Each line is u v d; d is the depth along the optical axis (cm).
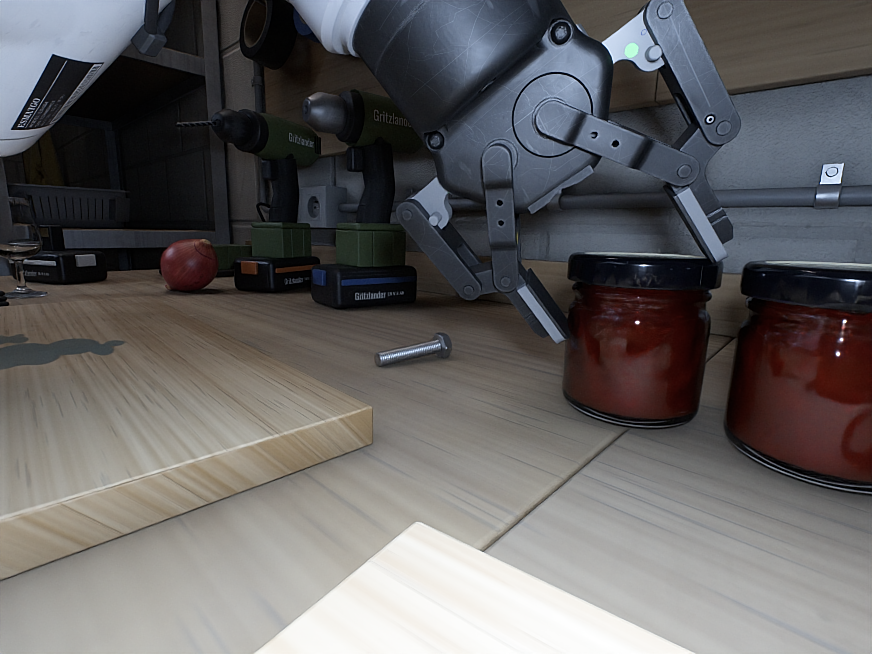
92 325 33.1
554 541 13.7
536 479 17.2
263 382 21.9
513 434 21.0
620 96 44.9
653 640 5.4
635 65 17.6
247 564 12.5
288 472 16.9
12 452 14.6
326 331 41.1
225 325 42.5
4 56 16.6
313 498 15.6
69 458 14.3
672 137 45.8
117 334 30.6
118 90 129.0
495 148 18.5
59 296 56.8
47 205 96.3
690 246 45.9
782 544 13.8
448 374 29.6
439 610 5.8
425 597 6.0
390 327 43.4
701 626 10.8
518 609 5.9
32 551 11.9
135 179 164.8
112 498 13.0
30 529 11.8
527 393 26.4
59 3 16.1
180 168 134.3
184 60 102.0
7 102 18.0
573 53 17.0
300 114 82.3
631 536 14.0
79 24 17.2
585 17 46.1
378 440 20.1
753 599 11.6
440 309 54.1
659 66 17.1
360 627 5.5
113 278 76.8
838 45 33.8
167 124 137.0
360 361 32.0
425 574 6.4
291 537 13.6
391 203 55.8
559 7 16.3
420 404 24.4
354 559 12.8
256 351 27.3
